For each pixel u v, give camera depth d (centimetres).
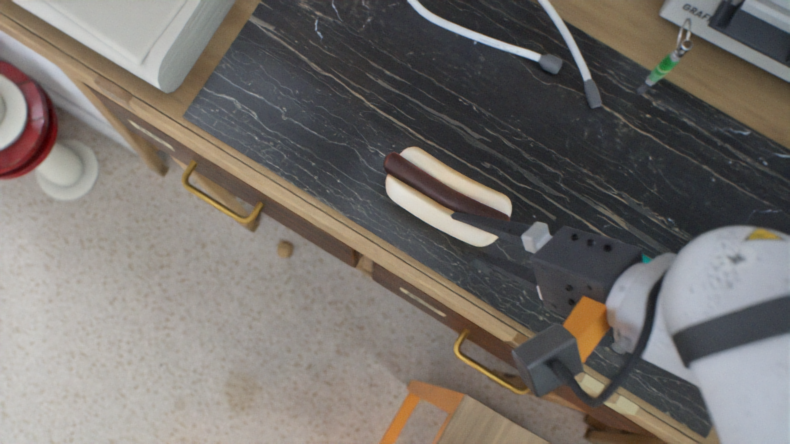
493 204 49.9
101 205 143.7
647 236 53.8
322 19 55.4
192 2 50.6
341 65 55.1
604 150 54.4
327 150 54.4
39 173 142.8
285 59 55.1
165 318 141.5
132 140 116.2
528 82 55.0
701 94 55.0
